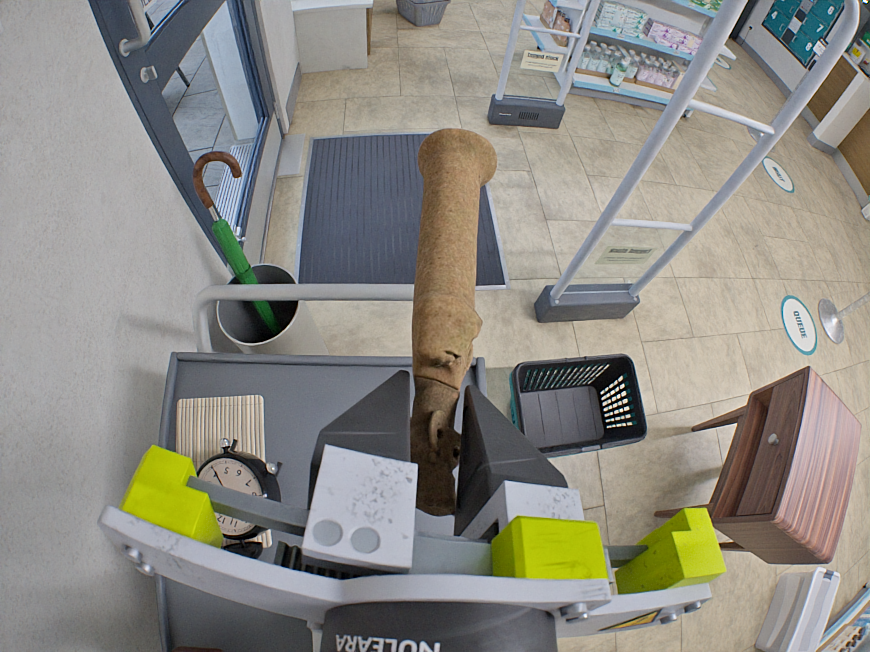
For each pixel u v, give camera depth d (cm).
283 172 179.5
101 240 54.0
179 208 84.2
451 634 5.9
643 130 219.2
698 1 149.8
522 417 117.5
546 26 207.7
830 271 196.8
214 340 106.3
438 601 6.4
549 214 181.4
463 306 15.0
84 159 46.0
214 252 107.4
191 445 48.6
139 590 50.4
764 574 120.5
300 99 203.2
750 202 207.7
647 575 9.4
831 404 82.9
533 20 212.5
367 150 187.9
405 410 13.2
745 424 108.6
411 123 198.8
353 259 163.0
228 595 7.8
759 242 194.0
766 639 106.4
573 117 214.6
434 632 5.9
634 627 9.7
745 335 166.8
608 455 140.4
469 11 265.5
